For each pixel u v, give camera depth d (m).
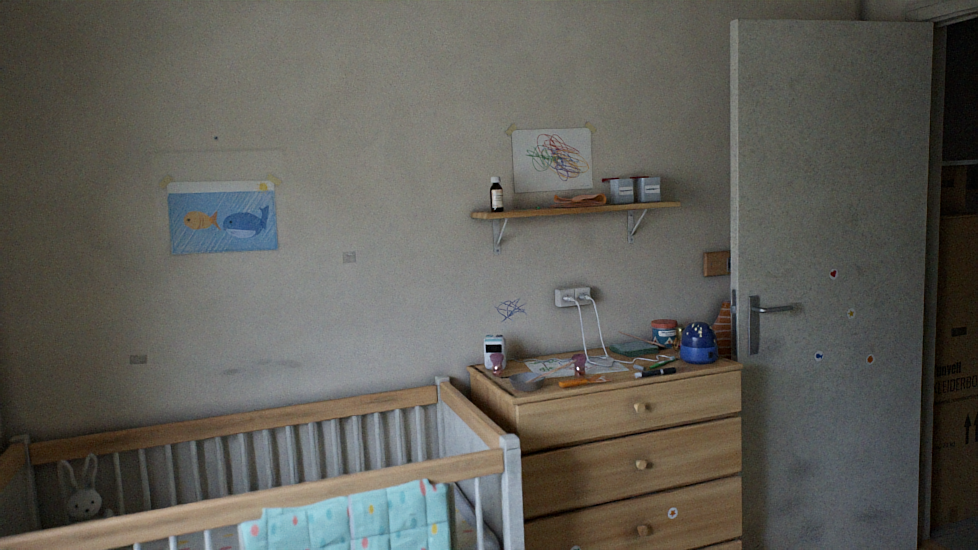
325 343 2.208
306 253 2.159
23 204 1.901
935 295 2.694
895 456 2.647
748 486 2.459
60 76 1.898
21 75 1.869
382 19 2.161
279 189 2.113
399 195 2.236
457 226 2.311
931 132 2.583
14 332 1.925
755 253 2.363
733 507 2.252
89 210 1.953
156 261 2.023
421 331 2.308
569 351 2.498
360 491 1.606
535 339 2.448
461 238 2.320
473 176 2.311
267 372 2.159
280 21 2.065
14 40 1.855
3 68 1.854
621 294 2.544
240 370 2.132
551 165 2.395
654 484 2.142
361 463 2.288
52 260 1.937
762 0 2.609
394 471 1.628
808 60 2.341
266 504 1.538
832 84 2.380
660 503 2.157
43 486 1.989
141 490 2.075
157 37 1.964
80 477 2.018
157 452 2.078
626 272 2.541
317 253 2.170
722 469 2.222
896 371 2.603
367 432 2.284
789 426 2.484
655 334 2.467
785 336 2.437
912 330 2.605
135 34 1.945
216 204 2.056
